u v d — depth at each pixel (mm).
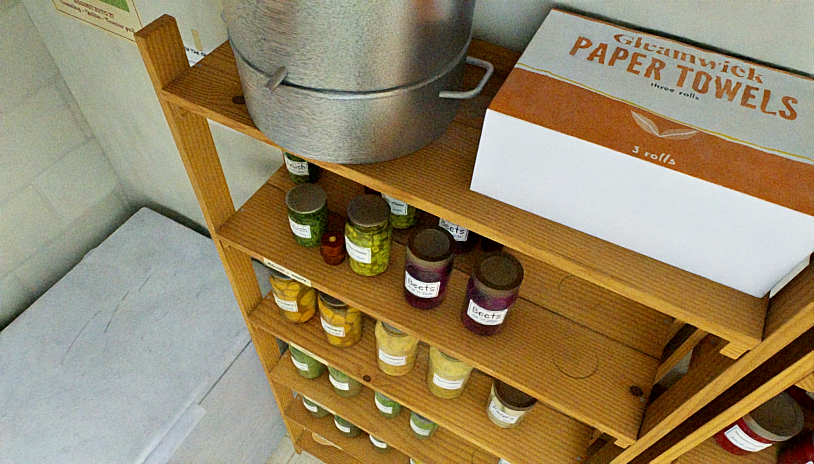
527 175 571
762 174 487
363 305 888
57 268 1691
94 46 1263
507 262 781
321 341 1187
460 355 842
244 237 964
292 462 2069
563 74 567
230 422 1586
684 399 659
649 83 562
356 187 1042
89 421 1275
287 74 556
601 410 793
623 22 650
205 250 1576
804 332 531
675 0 607
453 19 546
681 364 1045
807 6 552
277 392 1588
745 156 501
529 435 1077
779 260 505
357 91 559
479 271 767
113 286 1496
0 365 1352
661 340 864
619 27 624
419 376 1145
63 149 1535
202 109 706
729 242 516
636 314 891
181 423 1297
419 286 825
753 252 512
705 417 672
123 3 1094
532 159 552
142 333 1414
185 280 1514
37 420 1273
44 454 1229
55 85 1437
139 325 1427
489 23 736
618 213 552
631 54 592
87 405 1298
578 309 894
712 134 518
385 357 1077
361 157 633
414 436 1376
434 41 546
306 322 1214
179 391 1324
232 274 1086
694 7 602
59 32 1294
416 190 624
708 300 546
